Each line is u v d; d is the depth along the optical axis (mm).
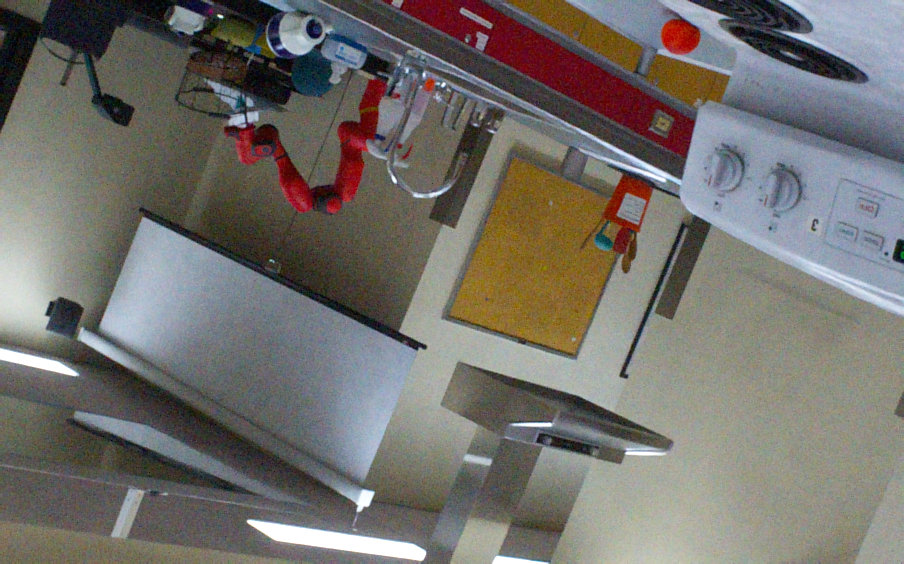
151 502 6717
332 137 8814
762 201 2311
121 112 8240
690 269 7433
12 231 8551
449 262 8406
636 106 5555
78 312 8696
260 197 9029
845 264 2232
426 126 8462
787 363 7076
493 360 8902
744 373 7183
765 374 7125
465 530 6326
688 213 9733
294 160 8938
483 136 8281
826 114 2307
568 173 6420
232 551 6478
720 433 7194
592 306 9342
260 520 7199
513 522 9500
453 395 6149
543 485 9588
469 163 8272
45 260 8756
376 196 8561
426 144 8439
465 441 8957
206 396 8410
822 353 6991
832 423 6904
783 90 2353
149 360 8695
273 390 8160
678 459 7286
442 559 6346
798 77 2339
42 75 8376
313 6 4670
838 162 2232
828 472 6871
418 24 4757
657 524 7282
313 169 8847
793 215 2280
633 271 9532
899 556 7026
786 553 6907
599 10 2844
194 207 9307
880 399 6802
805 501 6905
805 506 6900
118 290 8934
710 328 7321
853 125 2280
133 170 8975
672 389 7370
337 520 7788
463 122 8331
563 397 6693
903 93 2166
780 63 2340
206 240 8609
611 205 6725
